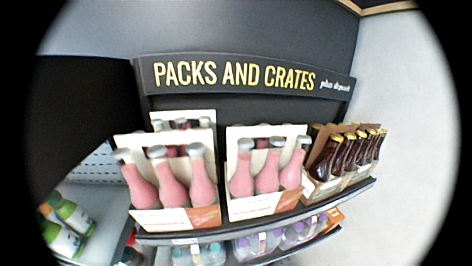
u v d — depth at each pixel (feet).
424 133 0.779
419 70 0.732
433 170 0.662
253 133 0.796
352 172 1.023
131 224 1.002
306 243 1.629
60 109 0.365
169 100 1.292
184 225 0.785
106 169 1.144
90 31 0.755
